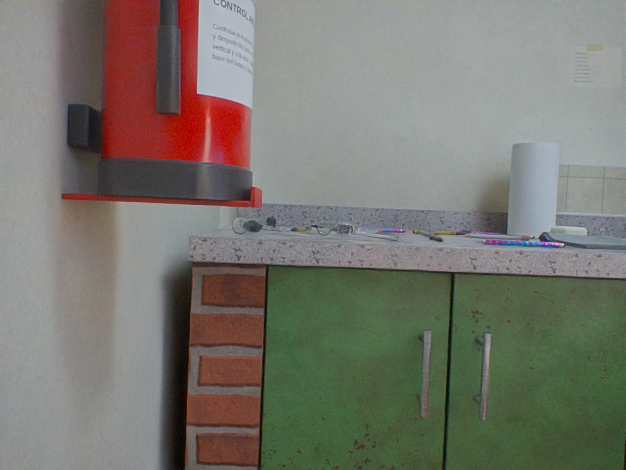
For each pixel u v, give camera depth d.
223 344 0.866
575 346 0.881
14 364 0.426
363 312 0.871
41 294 0.468
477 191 1.453
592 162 1.456
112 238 0.637
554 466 0.891
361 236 1.038
